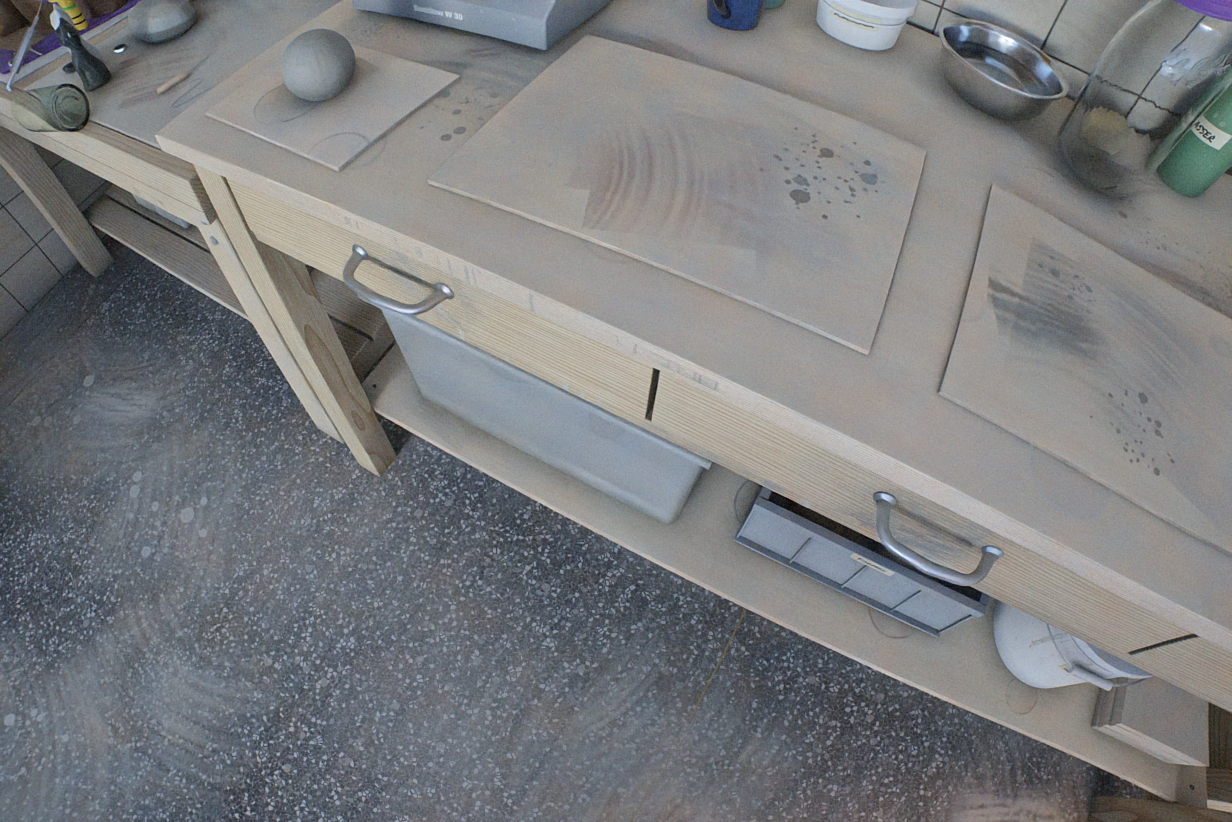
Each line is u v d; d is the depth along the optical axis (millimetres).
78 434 1409
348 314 1397
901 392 490
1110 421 477
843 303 525
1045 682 947
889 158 627
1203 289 576
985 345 510
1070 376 499
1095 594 484
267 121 638
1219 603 399
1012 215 598
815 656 1227
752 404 497
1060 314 534
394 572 1291
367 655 1203
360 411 1211
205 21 979
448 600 1267
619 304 522
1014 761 1098
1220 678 474
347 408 1167
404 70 682
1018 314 530
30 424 1416
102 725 1073
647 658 1223
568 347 613
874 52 753
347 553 1305
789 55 729
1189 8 459
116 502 1326
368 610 1248
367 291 634
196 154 630
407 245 564
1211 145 605
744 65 710
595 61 692
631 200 575
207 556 1281
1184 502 438
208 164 634
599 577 1302
